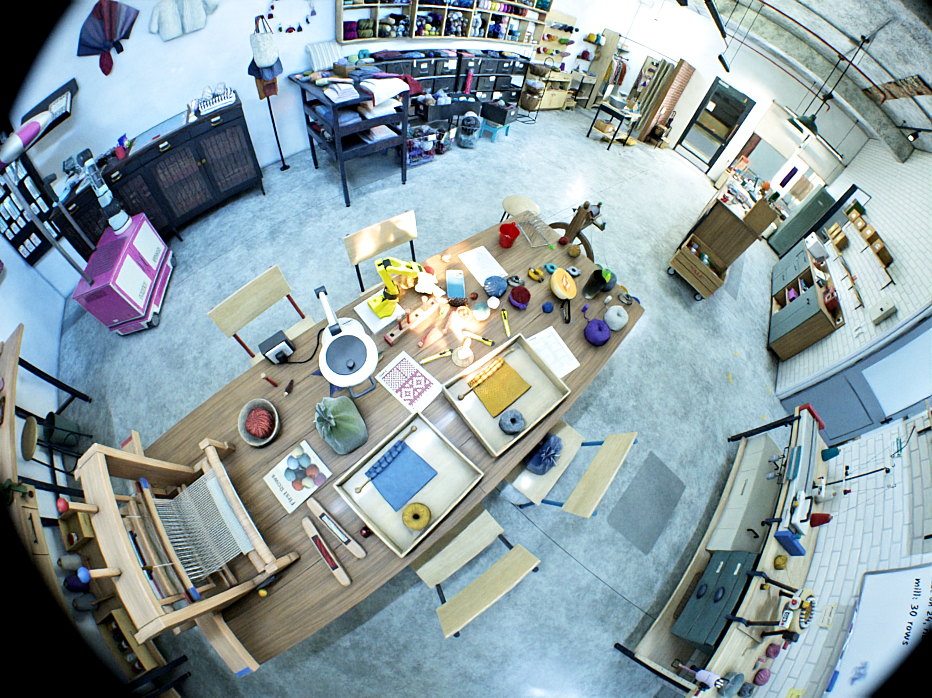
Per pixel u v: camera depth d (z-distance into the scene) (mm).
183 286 1571
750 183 3145
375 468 791
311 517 667
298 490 692
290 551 584
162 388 1163
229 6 962
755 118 4078
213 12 895
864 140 2394
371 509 732
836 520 805
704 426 1980
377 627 904
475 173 3078
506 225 1429
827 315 1978
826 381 1801
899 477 538
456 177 2960
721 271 2703
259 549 469
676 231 3501
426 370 1033
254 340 1570
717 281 2466
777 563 749
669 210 3803
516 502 1465
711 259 2751
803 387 2070
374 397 934
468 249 1396
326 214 2295
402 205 2543
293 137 2549
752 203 2902
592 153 4210
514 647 967
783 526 847
